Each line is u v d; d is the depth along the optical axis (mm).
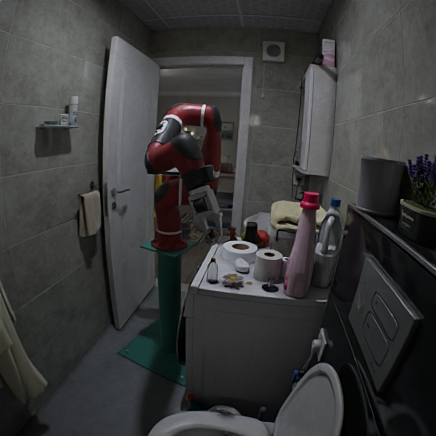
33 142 1020
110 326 1853
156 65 1964
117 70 1424
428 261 329
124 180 1755
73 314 1420
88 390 1228
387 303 412
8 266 929
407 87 563
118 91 1490
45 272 1181
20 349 792
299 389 714
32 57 879
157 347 1689
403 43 548
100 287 1739
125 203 1807
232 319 970
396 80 623
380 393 362
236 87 5197
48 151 1133
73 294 1426
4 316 750
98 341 1665
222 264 1162
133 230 1978
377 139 789
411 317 324
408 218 437
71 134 1288
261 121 2036
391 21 590
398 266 418
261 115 2025
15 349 771
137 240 2067
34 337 1067
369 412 373
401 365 329
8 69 772
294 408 685
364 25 818
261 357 996
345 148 1157
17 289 980
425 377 258
